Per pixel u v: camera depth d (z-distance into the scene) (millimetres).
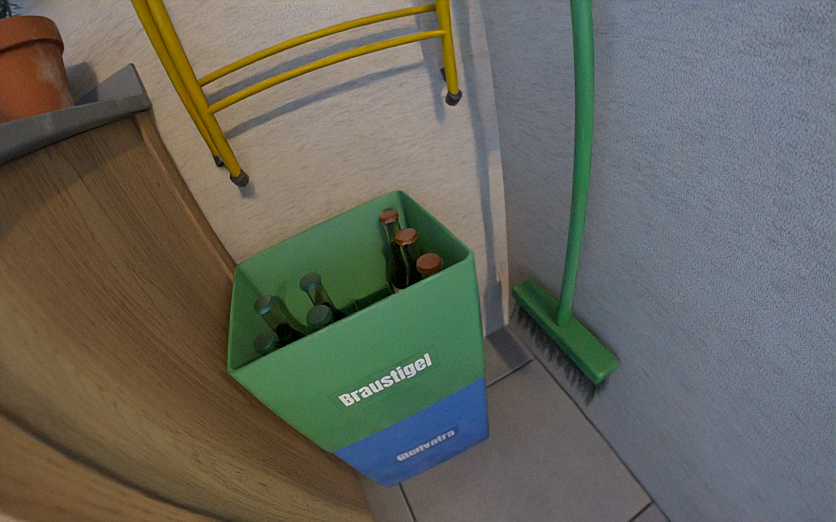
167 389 216
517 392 784
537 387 778
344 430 411
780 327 189
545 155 476
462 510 595
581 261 507
